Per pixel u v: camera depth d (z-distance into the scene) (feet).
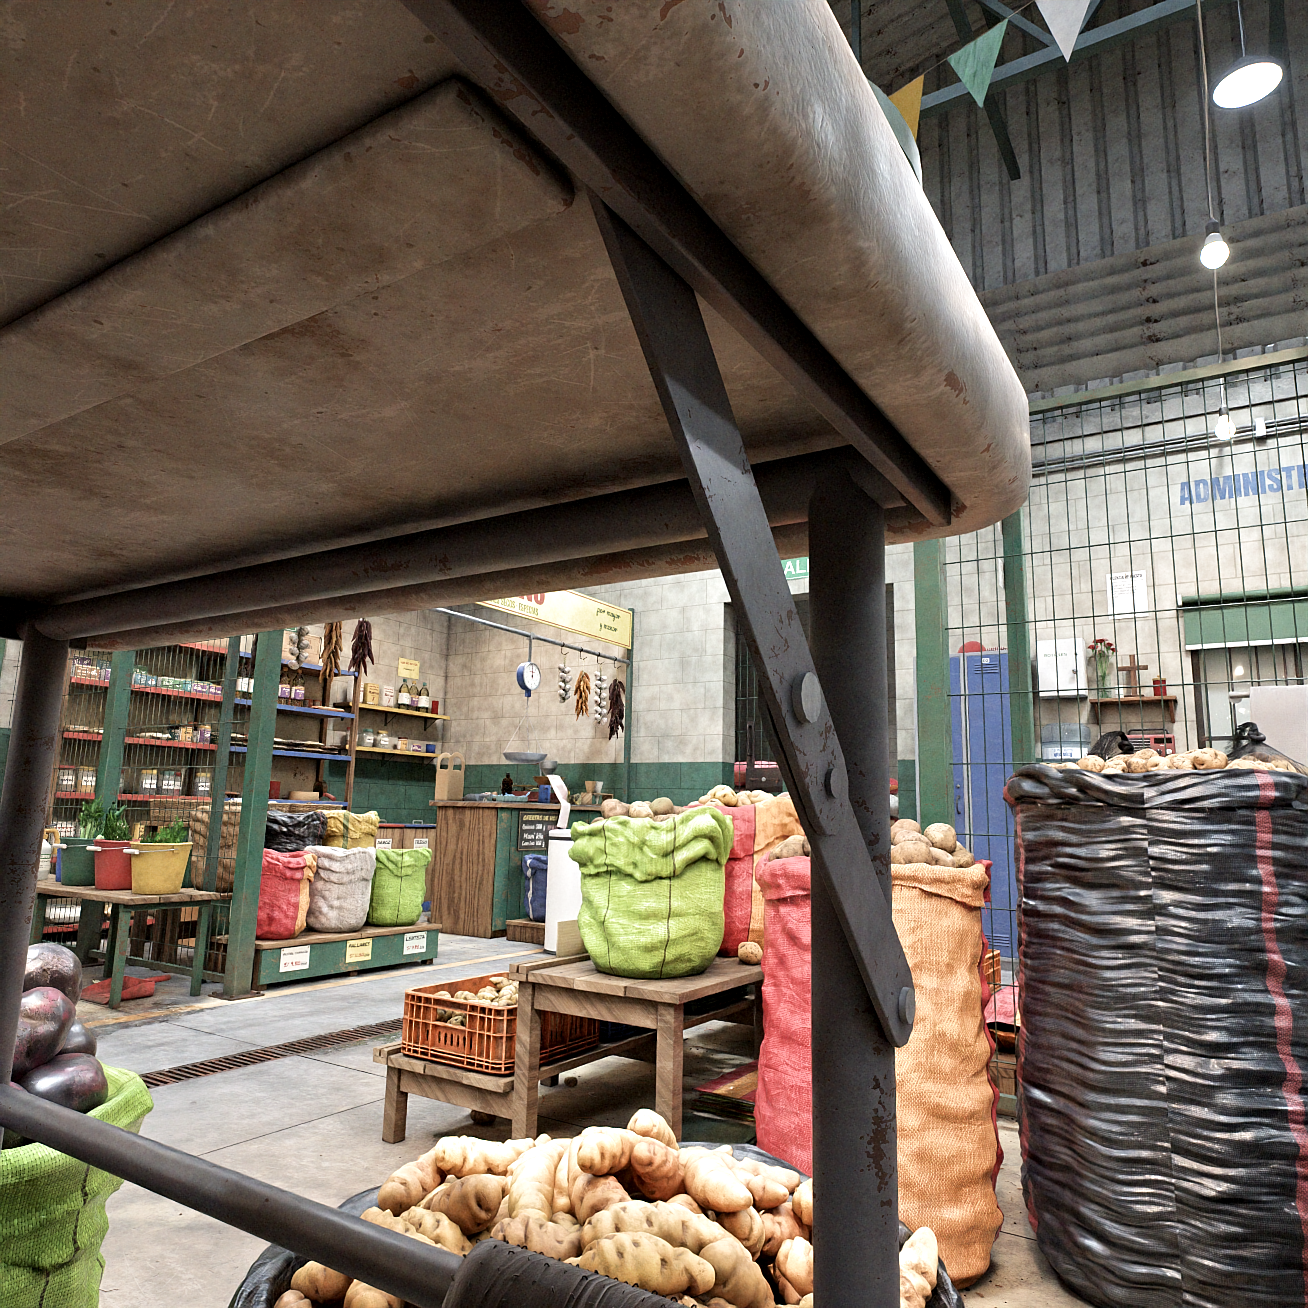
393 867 15.582
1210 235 10.251
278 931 13.585
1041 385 20.048
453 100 0.587
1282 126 18.271
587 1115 8.081
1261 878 4.848
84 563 1.822
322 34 0.562
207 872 13.869
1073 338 19.798
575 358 0.953
